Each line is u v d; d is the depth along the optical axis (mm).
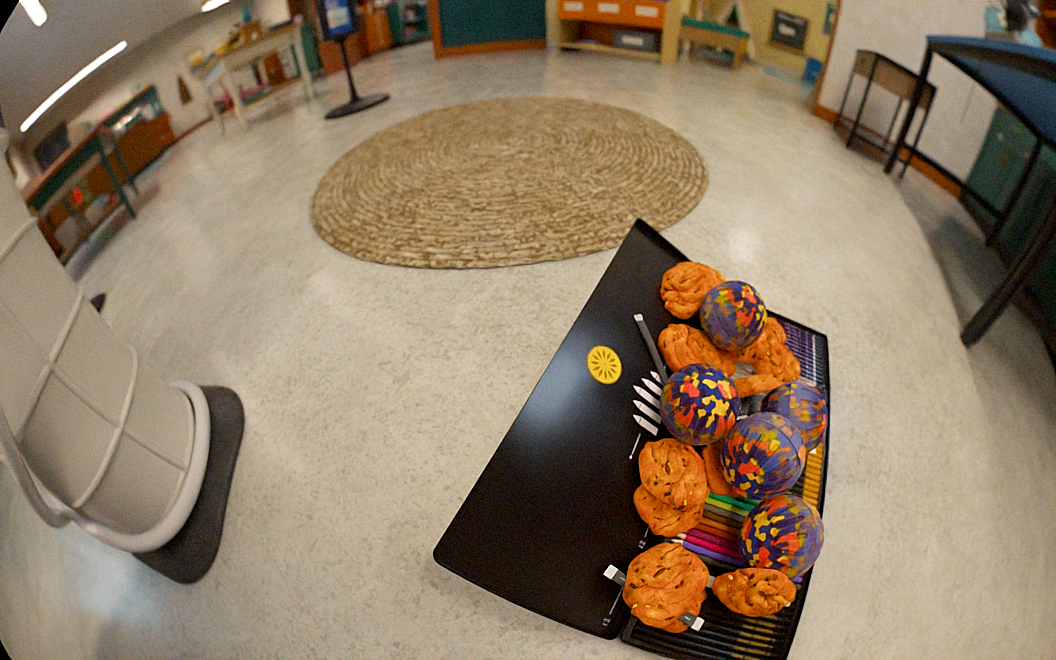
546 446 325
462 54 2733
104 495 152
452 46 2664
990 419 335
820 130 1429
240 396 429
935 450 332
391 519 338
